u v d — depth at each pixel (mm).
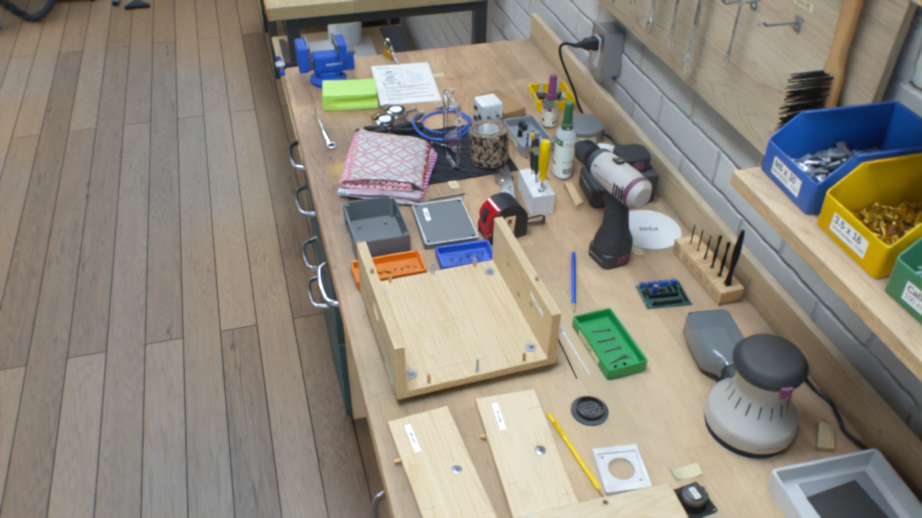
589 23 1936
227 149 3448
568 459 1125
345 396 2133
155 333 2582
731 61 1341
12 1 4676
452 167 1699
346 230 1528
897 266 805
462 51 2142
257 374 2450
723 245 1431
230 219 3060
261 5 3776
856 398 1156
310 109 1889
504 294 1345
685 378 1246
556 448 1121
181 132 3554
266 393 2392
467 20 2948
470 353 1239
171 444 2244
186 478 2158
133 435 2267
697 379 1244
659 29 1553
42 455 2210
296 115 1866
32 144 3461
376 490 2136
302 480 2157
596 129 1747
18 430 2275
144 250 2909
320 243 2039
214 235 2982
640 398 1213
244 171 3318
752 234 1424
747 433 1107
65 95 3804
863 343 1194
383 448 1136
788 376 1052
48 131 3547
